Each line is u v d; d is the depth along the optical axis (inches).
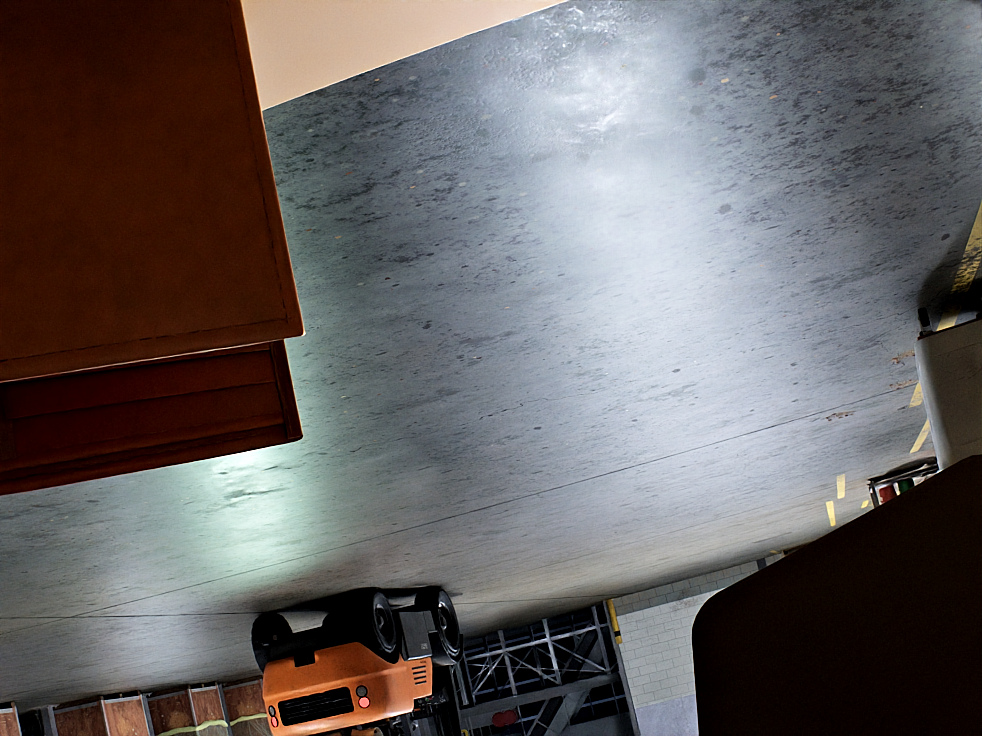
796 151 109.62
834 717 3.51
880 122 107.06
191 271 8.90
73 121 8.96
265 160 9.30
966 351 186.35
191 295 8.85
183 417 12.07
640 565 719.38
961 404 185.18
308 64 13.98
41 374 8.38
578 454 250.28
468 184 99.57
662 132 98.40
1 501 168.54
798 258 145.33
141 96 9.17
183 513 210.21
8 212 8.62
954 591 3.43
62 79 9.03
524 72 82.61
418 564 392.40
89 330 8.55
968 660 3.28
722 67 88.86
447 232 109.13
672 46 83.75
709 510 462.89
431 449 206.73
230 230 9.07
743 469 354.10
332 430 174.87
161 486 184.23
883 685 3.45
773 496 476.25
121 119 9.07
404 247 110.17
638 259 130.59
